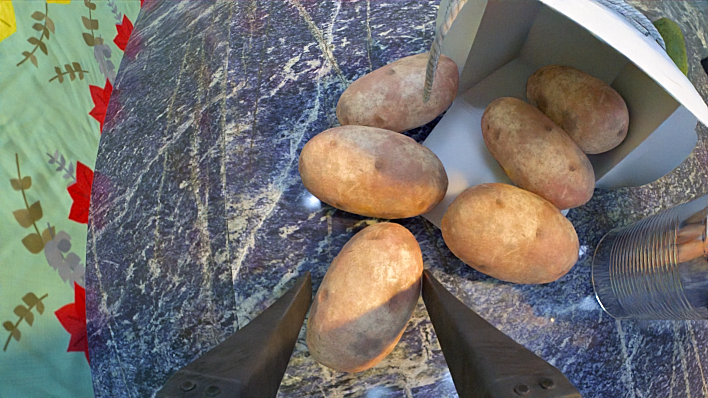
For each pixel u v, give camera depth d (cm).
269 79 27.6
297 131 25.1
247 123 26.1
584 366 16.0
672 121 11.4
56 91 22.1
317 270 21.1
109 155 27.6
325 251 21.5
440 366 17.9
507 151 17.9
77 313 20.8
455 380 9.5
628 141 15.3
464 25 18.9
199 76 29.2
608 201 19.8
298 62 27.8
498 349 8.2
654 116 12.8
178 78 29.7
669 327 15.3
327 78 26.7
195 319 20.8
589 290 17.9
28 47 17.9
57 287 19.4
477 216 15.6
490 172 21.7
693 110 5.2
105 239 24.2
